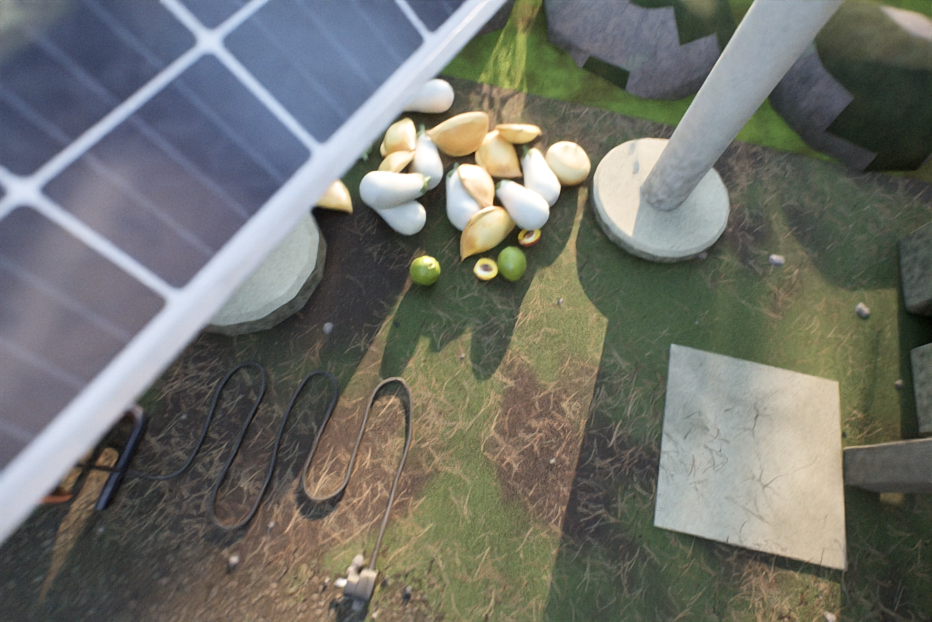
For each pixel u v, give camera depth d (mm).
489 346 1048
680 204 1126
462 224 1091
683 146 963
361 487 933
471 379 1020
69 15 318
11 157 306
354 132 429
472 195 1089
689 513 944
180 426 952
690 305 1112
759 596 905
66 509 890
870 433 1028
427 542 906
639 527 936
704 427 1006
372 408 987
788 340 1095
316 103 410
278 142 394
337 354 1022
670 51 1276
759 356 1077
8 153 305
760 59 750
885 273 1174
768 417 1022
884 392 1064
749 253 1171
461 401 1002
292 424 967
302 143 405
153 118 346
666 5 1254
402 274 1097
